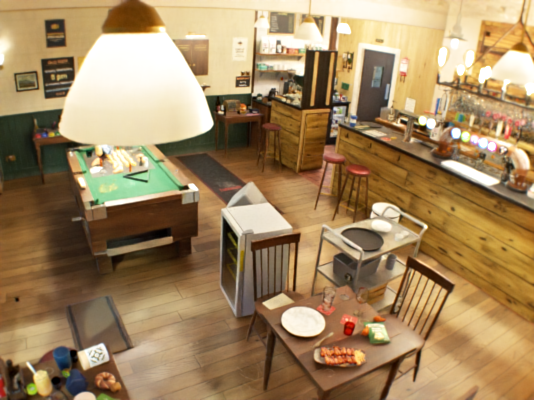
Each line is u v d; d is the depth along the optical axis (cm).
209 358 311.6
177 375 294.0
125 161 468.8
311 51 589.6
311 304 265.1
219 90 718.6
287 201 577.2
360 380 294.8
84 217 376.0
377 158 508.6
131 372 293.1
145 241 391.6
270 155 743.0
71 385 191.6
